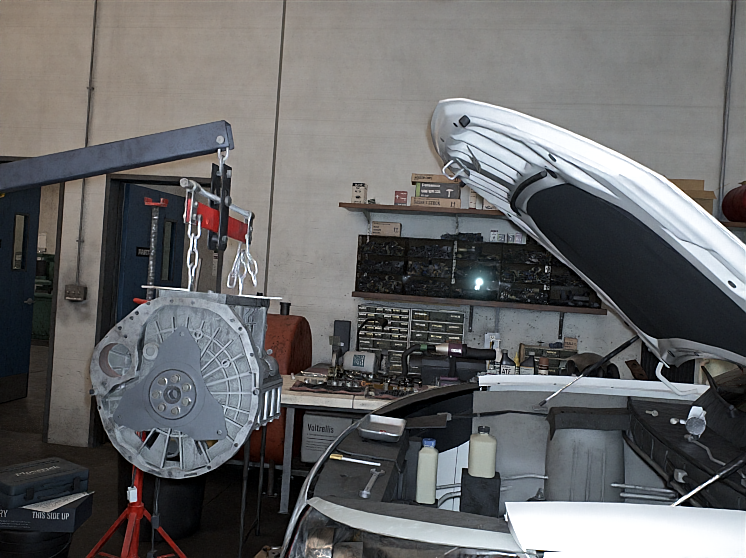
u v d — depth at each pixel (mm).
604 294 2516
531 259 4550
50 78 5377
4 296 6509
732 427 1991
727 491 1497
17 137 5417
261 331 1823
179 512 3618
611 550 1057
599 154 1237
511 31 4813
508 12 4818
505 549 1078
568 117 4745
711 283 1340
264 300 1856
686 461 1710
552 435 2429
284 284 5056
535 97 4782
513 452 2568
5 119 5435
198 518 3759
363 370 4142
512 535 1113
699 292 1496
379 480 1818
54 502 2740
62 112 5357
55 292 5343
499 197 2349
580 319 4718
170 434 1520
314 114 5034
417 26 4919
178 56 5208
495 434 2607
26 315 6846
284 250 5059
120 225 5469
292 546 1535
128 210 5481
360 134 4977
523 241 4785
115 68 5290
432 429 2651
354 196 4732
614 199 1346
